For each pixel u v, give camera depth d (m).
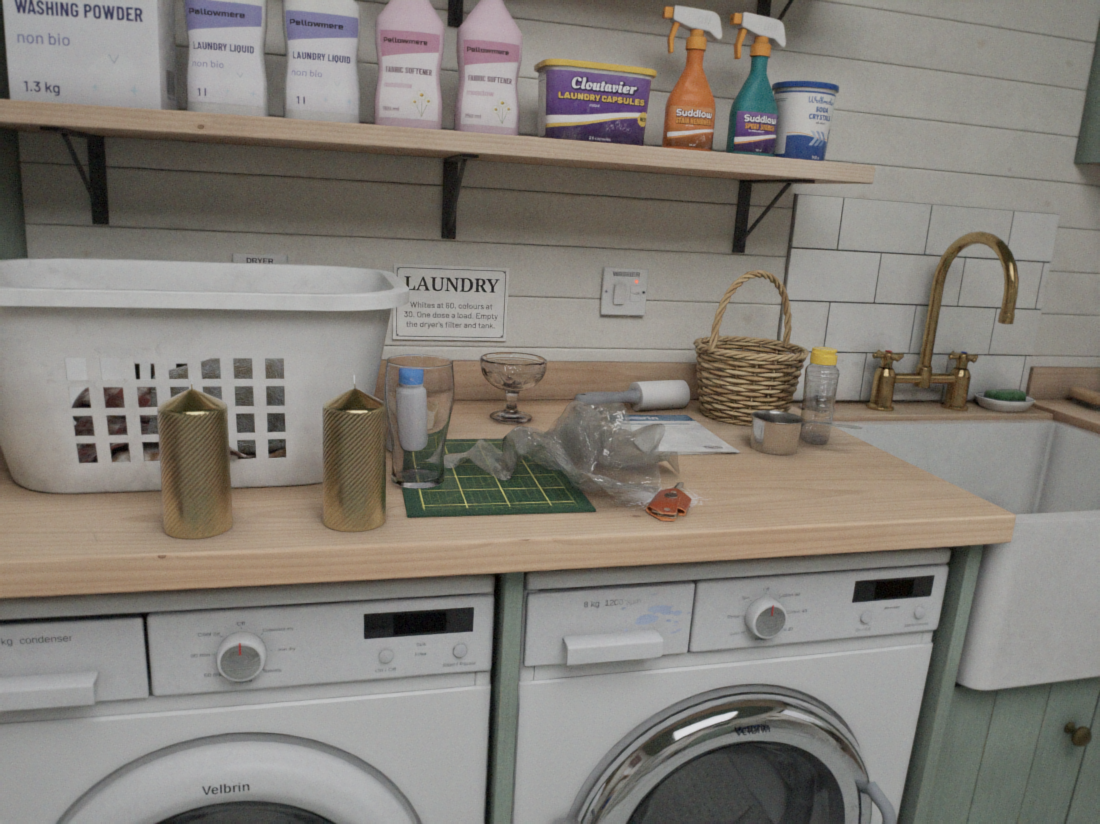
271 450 1.005
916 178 1.621
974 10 1.562
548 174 1.442
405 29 1.177
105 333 0.876
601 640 0.997
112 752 0.901
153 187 1.293
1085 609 1.168
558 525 0.939
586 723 1.046
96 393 0.898
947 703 1.163
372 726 0.972
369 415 0.861
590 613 1.002
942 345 1.716
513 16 1.363
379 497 0.894
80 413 0.902
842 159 1.571
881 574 1.099
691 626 1.050
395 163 1.375
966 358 1.671
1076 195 1.724
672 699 1.070
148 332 0.887
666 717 1.064
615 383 1.546
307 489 1.001
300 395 0.962
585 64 1.228
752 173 1.268
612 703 1.048
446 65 1.356
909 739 1.194
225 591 0.888
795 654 1.107
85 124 1.031
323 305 0.909
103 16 1.068
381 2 1.309
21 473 0.931
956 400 1.689
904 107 1.576
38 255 1.276
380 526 0.905
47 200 1.261
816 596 1.081
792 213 1.569
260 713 0.933
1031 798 1.297
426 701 0.981
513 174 1.427
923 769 1.189
